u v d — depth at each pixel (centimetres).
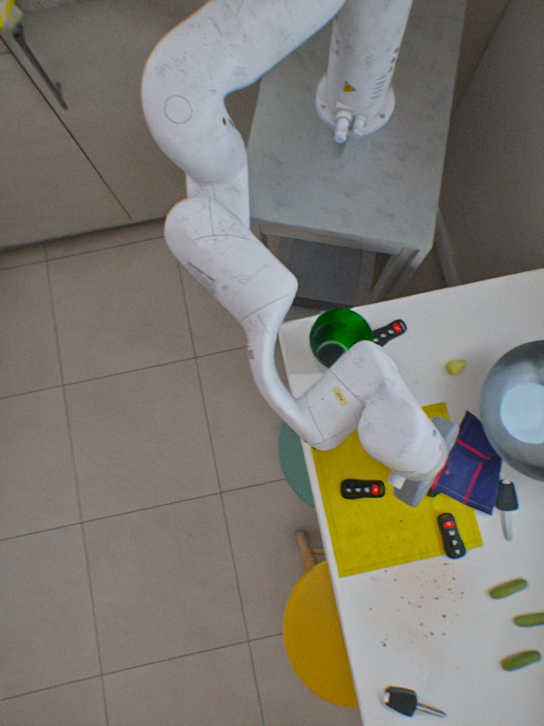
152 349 156.9
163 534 146.9
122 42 89.0
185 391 154.4
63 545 146.7
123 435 152.2
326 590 100.6
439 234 156.4
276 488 148.8
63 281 161.4
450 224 149.8
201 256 51.9
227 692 139.1
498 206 119.6
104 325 158.5
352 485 74.5
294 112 75.3
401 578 73.3
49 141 109.7
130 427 152.6
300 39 51.7
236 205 62.0
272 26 48.9
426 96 75.5
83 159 118.0
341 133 70.7
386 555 73.8
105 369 156.0
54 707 139.1
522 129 103.6
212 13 48.5
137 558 145.8
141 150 119.3
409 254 74.9
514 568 73.4
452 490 74.4
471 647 71.5
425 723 69.9
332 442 53.8
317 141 74.4
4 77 91.3
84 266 162.2
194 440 151.6
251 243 52.7
